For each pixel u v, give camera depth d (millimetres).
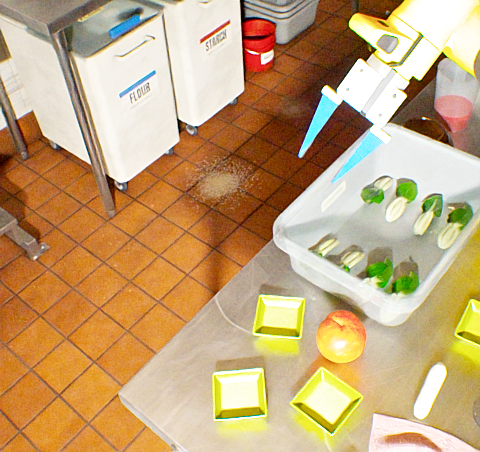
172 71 2746
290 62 3371
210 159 2880
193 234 2567
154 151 2724
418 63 861
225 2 2666
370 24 834
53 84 2536
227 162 2856
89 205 2736
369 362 1071
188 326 1152
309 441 985
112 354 2205
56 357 2216
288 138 2937
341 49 3417
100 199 2756
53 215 2712
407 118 1512
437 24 841
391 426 985
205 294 2352
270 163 2827
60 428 2029
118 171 2626
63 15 2015
